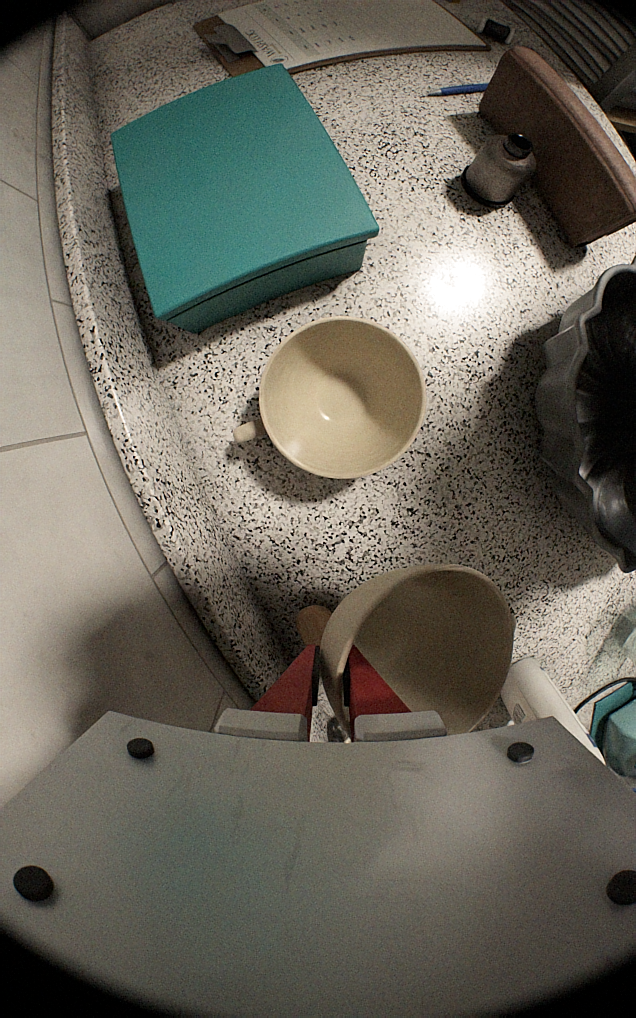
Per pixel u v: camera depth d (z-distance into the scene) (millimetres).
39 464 136
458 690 177
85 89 149
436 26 152
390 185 231
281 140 163
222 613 241
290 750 63
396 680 198
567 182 181
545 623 333
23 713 79
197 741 62
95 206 192
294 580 313
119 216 228
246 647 253
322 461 241
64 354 170
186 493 256
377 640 204
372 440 260
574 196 186
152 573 206
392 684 195
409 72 188
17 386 127
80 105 147
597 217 181
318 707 340
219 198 175
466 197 233
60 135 133
